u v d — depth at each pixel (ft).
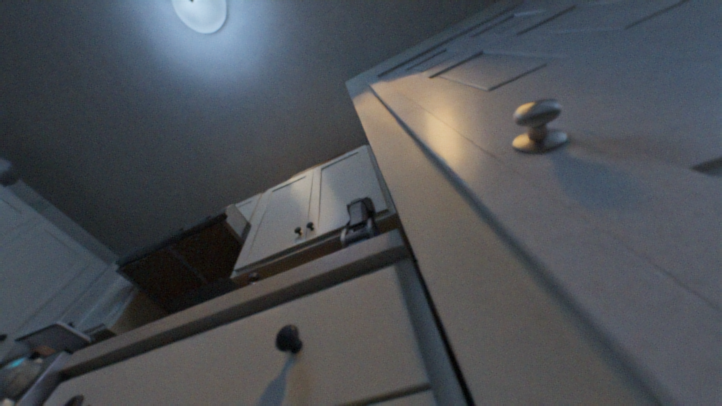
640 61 1.402
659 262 0.670
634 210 0.801
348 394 0.891
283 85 5.640
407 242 3.436
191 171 6.619
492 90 2.031
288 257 3.501
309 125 6.114
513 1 4.337
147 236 7.652
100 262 6.636
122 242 7.735
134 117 5.877
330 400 0.901
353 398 0.874
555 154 1.137
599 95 1.328
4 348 4.698
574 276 0.685
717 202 0.719
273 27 5.086
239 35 5.134
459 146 1.438
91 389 1.521
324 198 4.232
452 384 0.840
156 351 1.530
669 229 0.719
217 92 5.666
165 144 6.228
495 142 1.407
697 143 0.883
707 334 0.504
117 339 1.765
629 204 0.822
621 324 0.571
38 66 5.288
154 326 1.690
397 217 3.215
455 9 5.039
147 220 7.355
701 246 0.658
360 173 4.365
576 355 0.602
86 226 7.388
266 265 3.564
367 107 3.155
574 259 0.718
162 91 5.616
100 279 6.025
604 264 0.676
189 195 6.982
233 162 6.532
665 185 0.819
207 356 1.319
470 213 1.087
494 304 0.767
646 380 0.507
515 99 1.684
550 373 0.598
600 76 1.459
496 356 0.667
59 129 5.957
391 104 2.631
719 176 0.803
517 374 0.622
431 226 1.128
